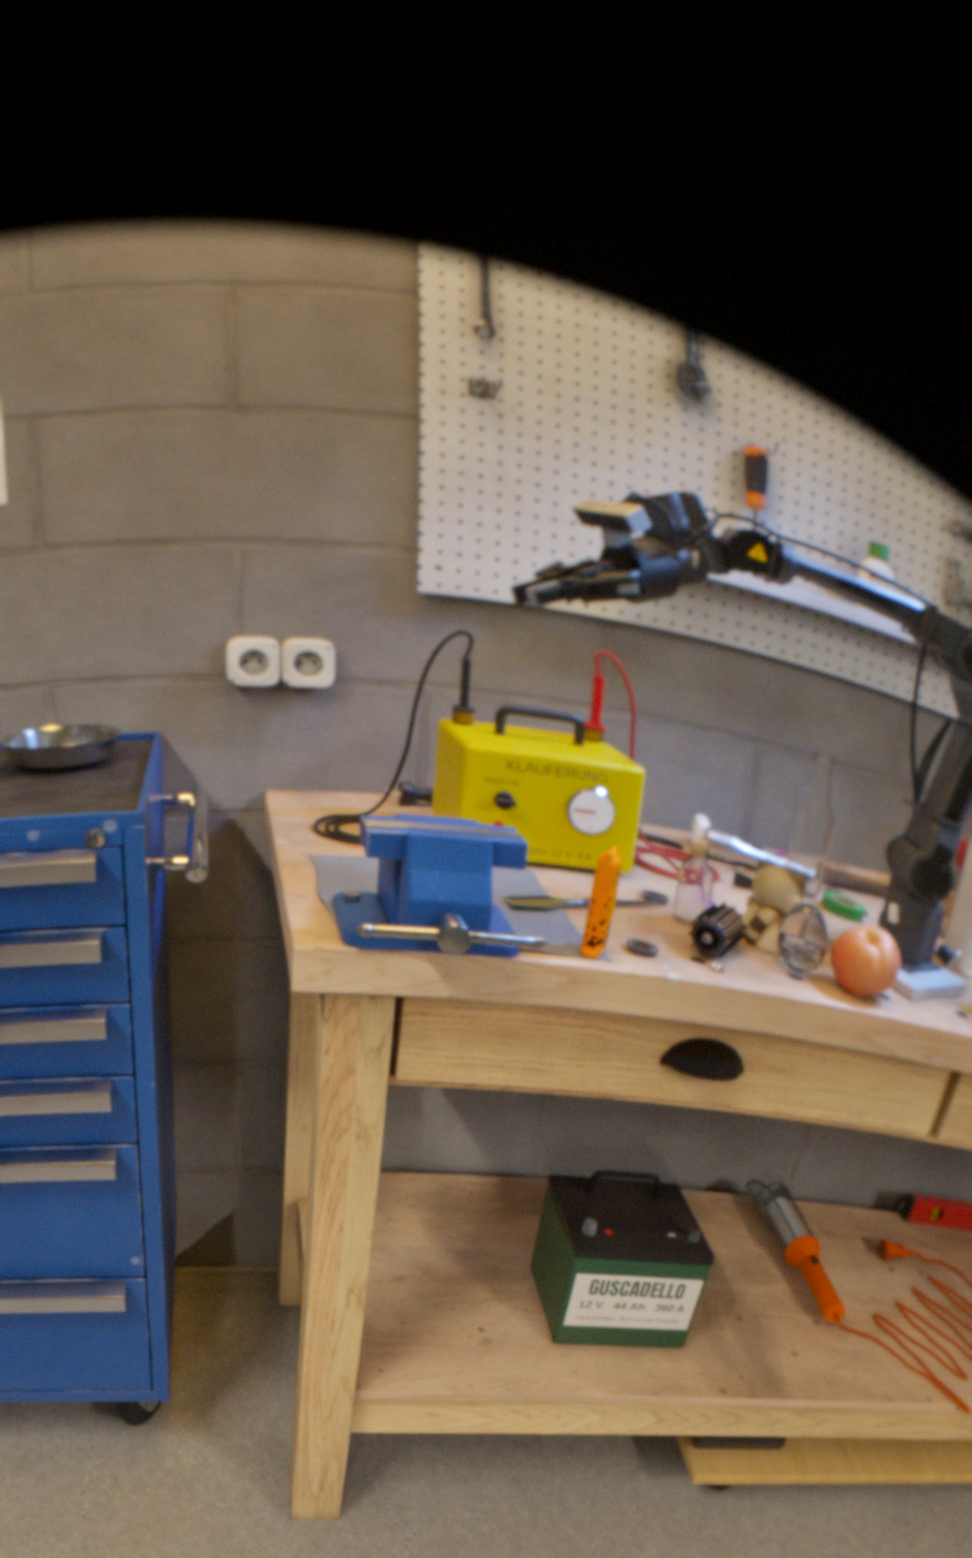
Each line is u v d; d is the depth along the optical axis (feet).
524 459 2.957
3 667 3.932
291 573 3.569
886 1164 5.663
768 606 3.283
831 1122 3.593
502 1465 5.523
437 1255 5.355
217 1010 5.315
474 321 2.428
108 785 3.591
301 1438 4.901
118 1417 5.798
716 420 2.588
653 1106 5.572
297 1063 5.163
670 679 3.742
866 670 3.399
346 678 3.953
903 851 2.949
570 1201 4.723
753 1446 5.175
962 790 2.617
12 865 3.247
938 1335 4.987
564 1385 4.754
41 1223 4.516
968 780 2.577
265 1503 5.403
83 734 3.950
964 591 2.855
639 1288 4.635
